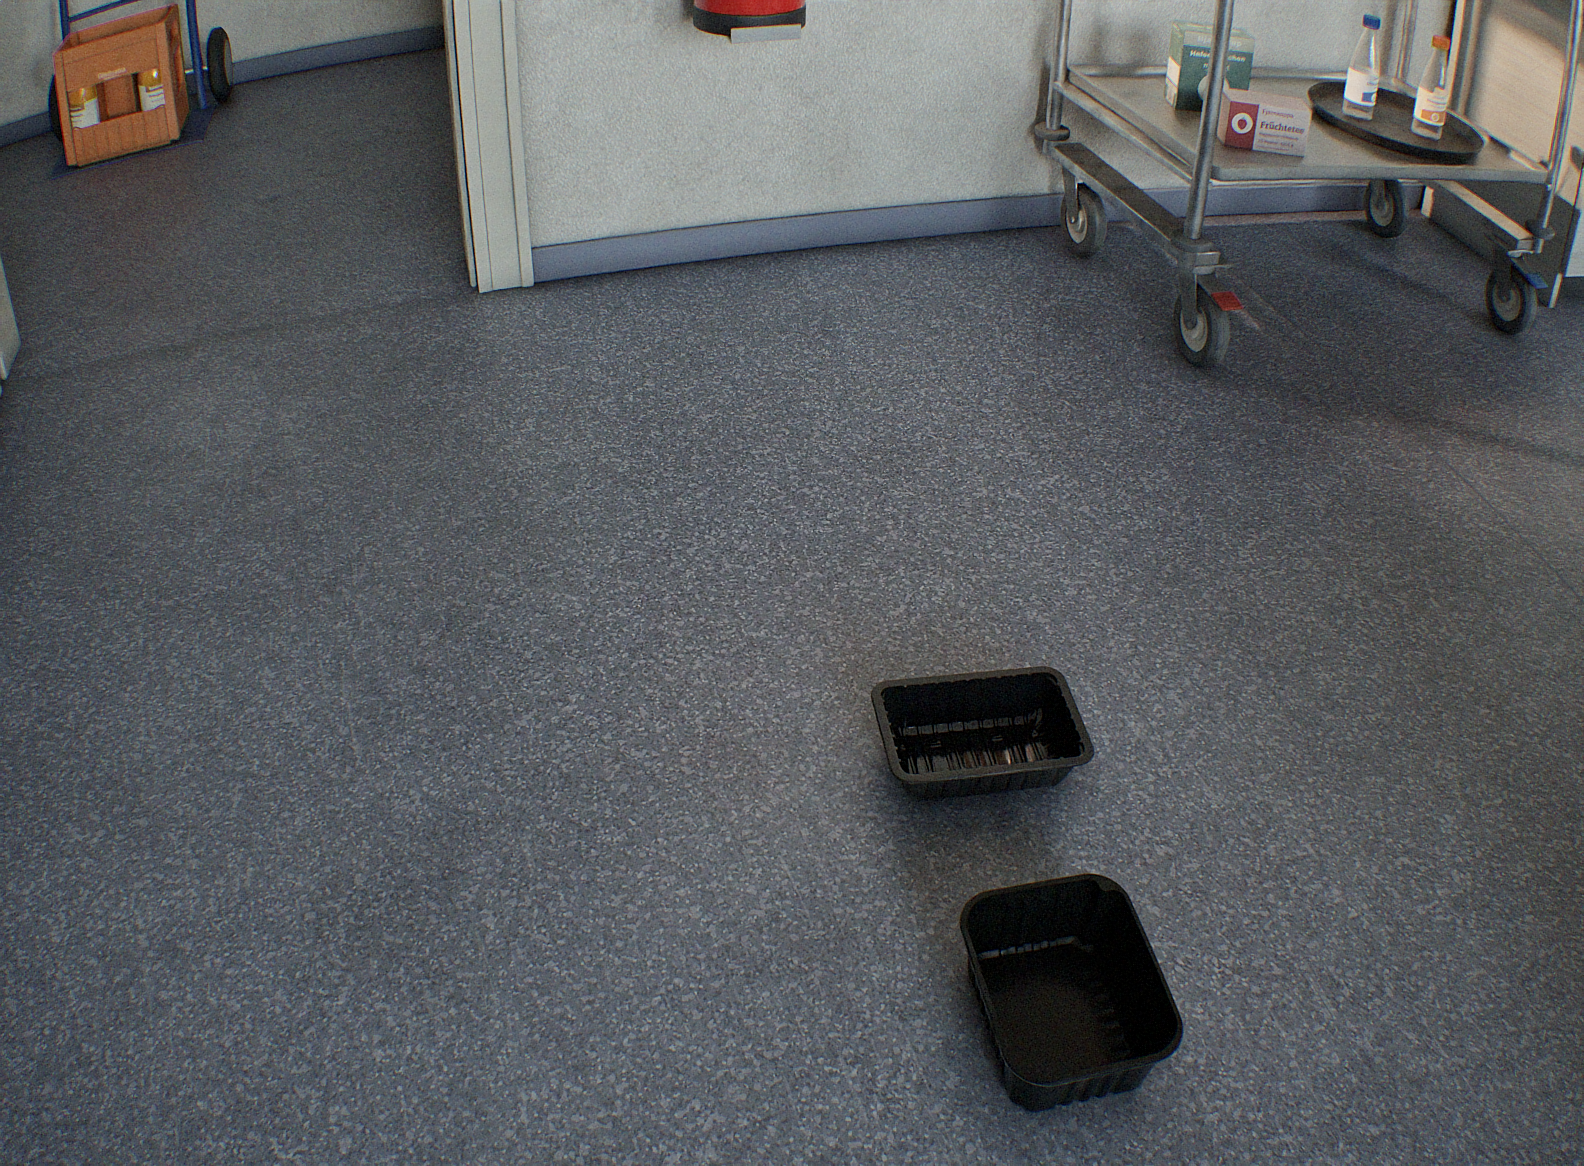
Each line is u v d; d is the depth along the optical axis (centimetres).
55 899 107.7
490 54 179.3
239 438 169.7
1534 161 208.7
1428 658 138.6
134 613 140.8
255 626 139.7
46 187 255.2
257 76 304.3
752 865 116.3
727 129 199.7
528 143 191.4
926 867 116.4
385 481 161.8
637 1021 103.0
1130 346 192.4
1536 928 107.8
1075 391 181.5
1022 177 219.9
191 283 208.7
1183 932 110.3
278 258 215.1
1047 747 127.5
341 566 148.4
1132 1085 96.4
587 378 181.7
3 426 173.6
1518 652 139.3
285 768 123.3
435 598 144.2
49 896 107.9
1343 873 114.9
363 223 225.7
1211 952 108.4
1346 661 138.2
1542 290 215.8
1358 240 230.9
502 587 146.0
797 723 130.4
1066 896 106.5
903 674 136.2
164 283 209.4
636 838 118.4
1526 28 198.9
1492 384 189.7
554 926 110.3
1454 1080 95.7
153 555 149.3
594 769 124.9
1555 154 184.6
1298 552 153.6
